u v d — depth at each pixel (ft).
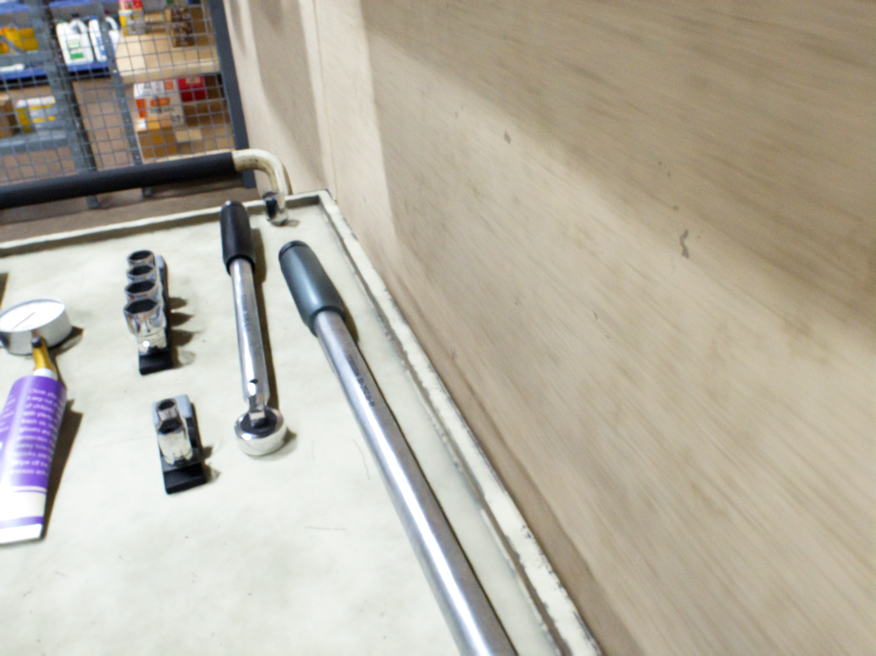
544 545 1.806
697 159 0.930
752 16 0.788
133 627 1.247
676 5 0.904
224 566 1.352
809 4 0.712
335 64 3.053
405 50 2.051
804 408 0.839
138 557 1.377
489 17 1.454
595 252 1.242
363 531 1.411
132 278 2.022
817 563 0.871
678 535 1.173
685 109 0.932
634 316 1.163
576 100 1.194
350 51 2.727
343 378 1.701
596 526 1.478
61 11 16.650
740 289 0.904
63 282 2.345
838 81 0.700
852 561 0.815
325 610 1.263
